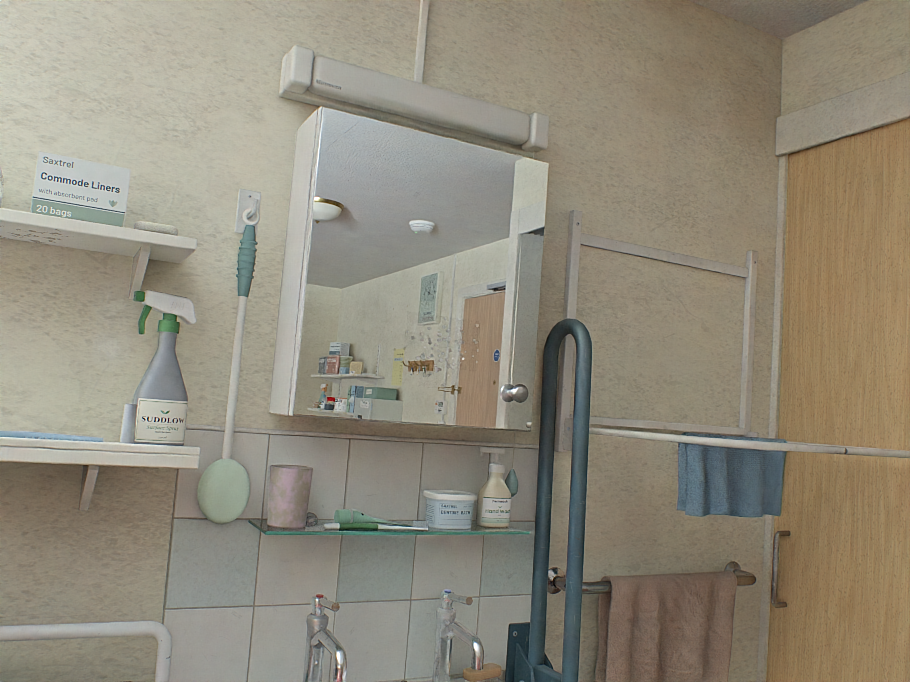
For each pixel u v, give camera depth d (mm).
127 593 1283
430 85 1584
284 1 1452
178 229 1348
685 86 1903
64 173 1162
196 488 1335
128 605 1282
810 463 1867
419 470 1526
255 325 1401
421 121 1537
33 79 1254
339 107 1469
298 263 1334
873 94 1794
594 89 1774
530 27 1702
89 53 1294
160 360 1239
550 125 1714
